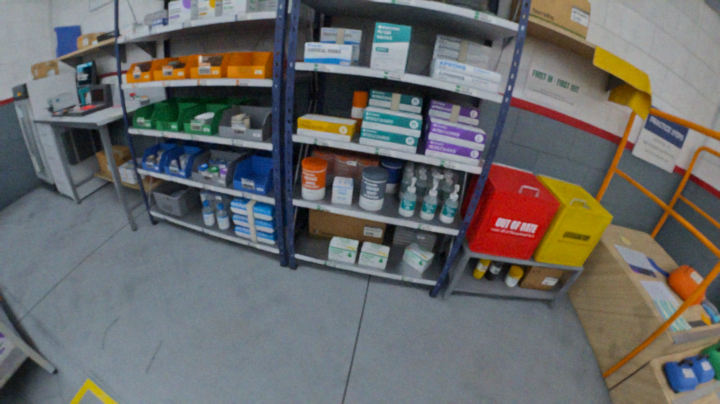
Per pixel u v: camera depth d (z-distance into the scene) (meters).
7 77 1.007
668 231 1.280
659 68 0.867
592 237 1.079
